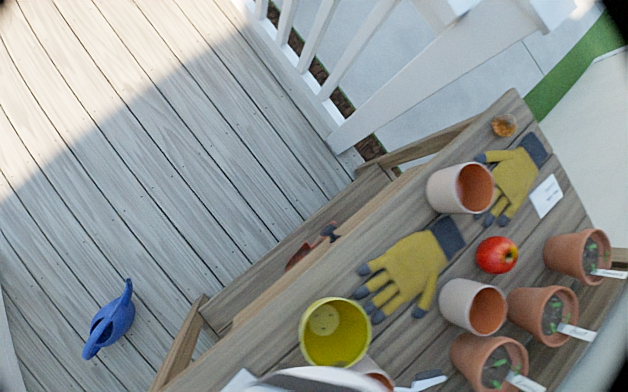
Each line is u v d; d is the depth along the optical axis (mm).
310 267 491
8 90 1125
